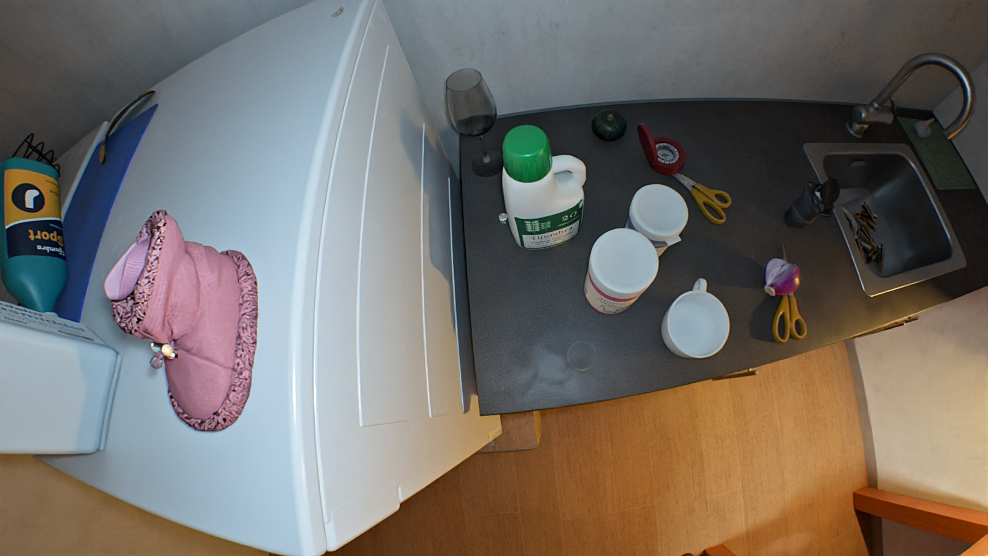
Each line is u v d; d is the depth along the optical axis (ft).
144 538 2.091
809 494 3.501
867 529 3.053
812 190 1.668
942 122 2.077
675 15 1.702
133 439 0.584
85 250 0.862
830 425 3.795
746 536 3.476
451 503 4.178
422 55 1.898
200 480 0.540
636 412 4.358
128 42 1.152
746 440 3.981
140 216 0.864
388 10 1.562
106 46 1.099
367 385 0.891
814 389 4.035
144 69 1.352
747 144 2.210
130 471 0.552
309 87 0.915
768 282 1.752
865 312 1.685
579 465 4.205
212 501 0.522
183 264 0.495
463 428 1.792
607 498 3.997
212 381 0.533
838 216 1.931
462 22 1.718
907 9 1.270
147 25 1.127
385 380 1.007
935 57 1.201
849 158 2.163
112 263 0.815
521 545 3.880
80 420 0.510
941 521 1.800
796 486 3.591
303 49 1.017
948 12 1.160
